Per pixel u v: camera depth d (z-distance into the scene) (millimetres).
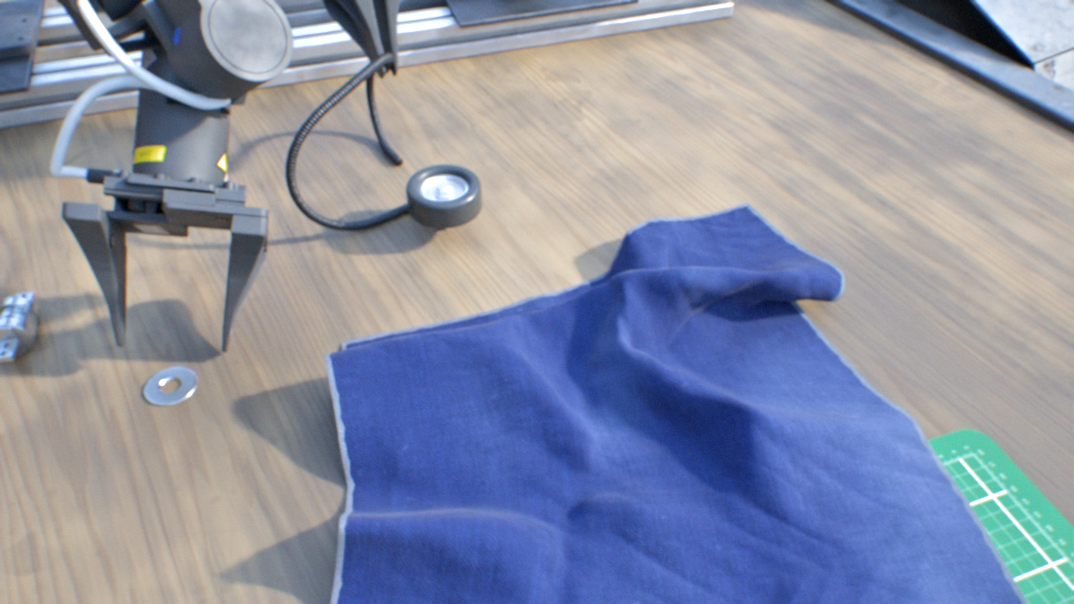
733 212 746
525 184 777
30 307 630
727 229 730
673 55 947
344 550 481
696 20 1000
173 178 547
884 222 740
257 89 894
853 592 492
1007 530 523
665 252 670
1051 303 669
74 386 607
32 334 621
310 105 872
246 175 786
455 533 486
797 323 650
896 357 628
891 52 953
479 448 553
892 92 892
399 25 908
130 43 557
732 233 726
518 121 852
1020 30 922
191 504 538
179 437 575
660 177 785
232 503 539
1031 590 495
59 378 612
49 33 914
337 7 736
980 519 529
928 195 767
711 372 613
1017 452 568
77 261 701
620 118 856
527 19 918
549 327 618
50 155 808
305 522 529
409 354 570
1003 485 546
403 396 562
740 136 834
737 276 614
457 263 701
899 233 729
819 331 644
